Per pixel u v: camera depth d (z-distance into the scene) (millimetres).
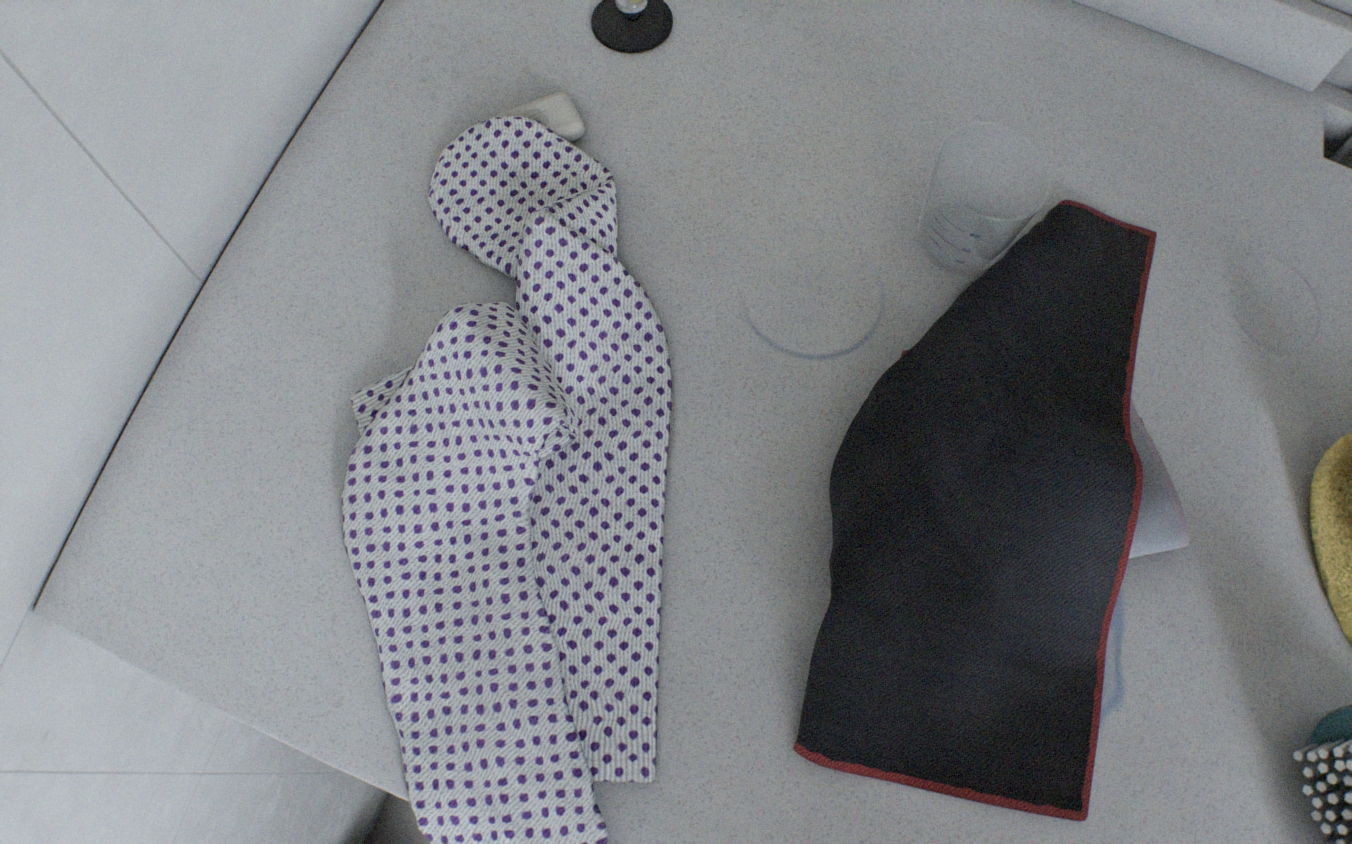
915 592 423
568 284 489
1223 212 543
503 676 432
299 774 912
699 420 494
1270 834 416
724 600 461
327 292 520
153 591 459
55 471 448
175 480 481
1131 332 511
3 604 434
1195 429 493
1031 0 601
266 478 482
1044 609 452
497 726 424
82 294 429
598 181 533
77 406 450
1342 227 541
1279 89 580
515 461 458
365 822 1191
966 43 586
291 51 526
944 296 520
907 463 444
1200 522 474
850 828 423
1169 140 562
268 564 466
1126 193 546
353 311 516
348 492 466
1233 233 538
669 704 444
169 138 453
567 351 486
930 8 596
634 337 497
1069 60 583
